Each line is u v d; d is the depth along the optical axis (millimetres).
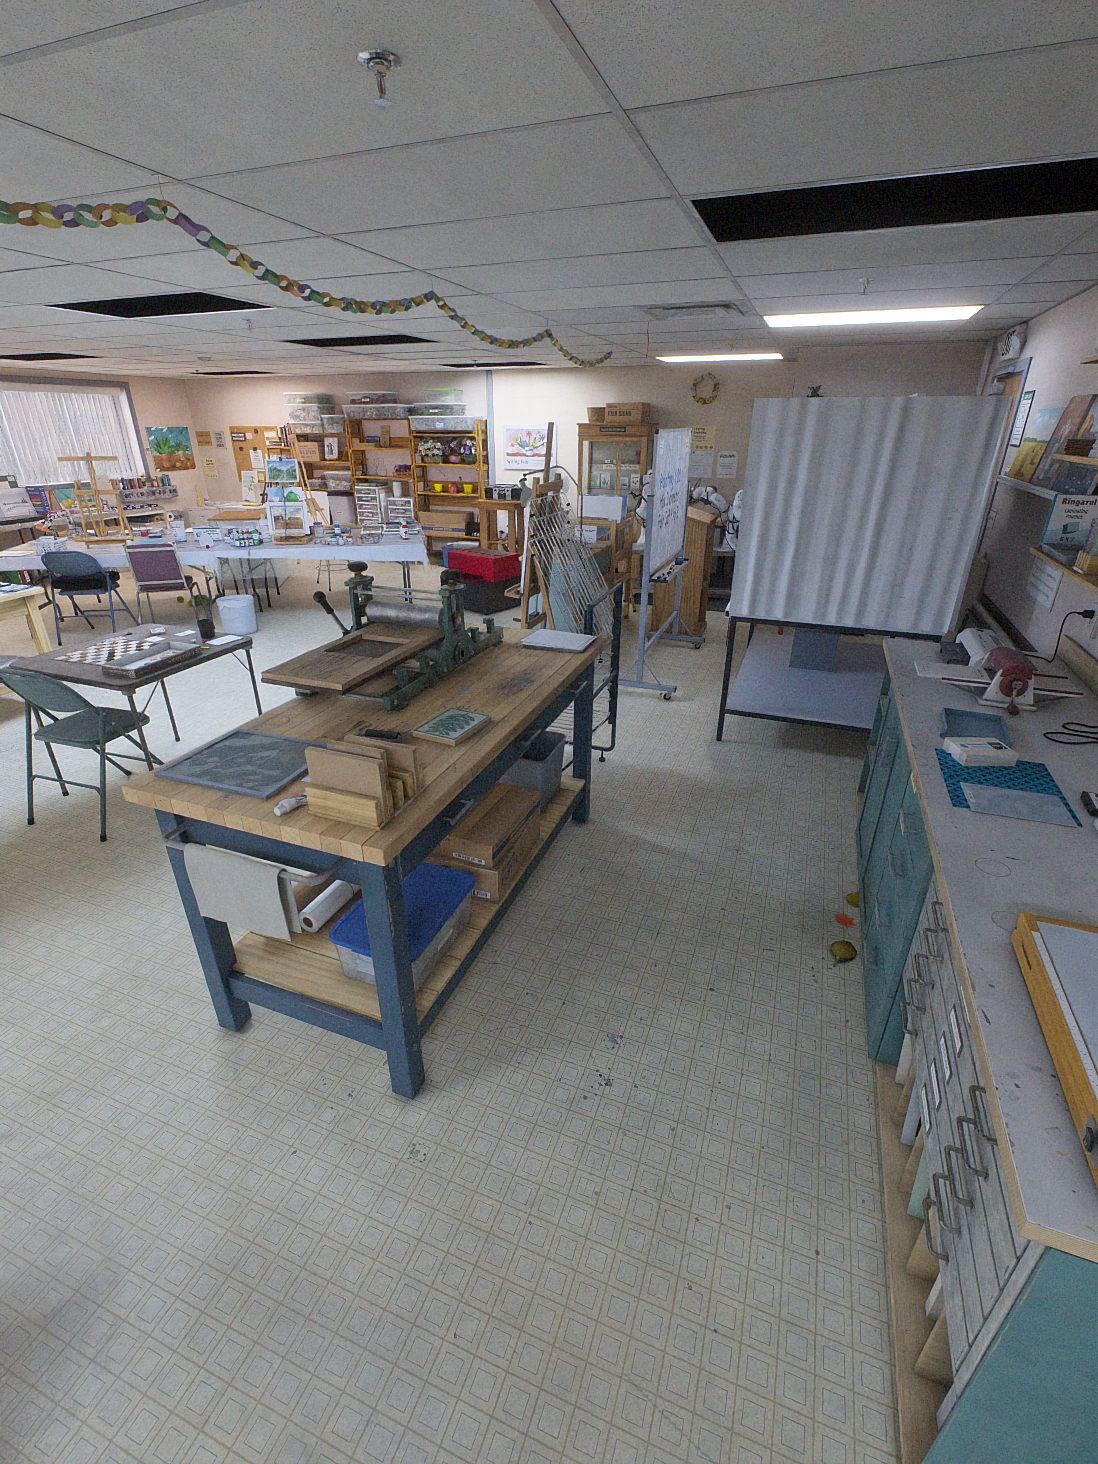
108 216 2060
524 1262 1518
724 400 7152
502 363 7102
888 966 1828
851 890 2733
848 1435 1256
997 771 1805
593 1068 1977
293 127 1446
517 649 2718
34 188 1816
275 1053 2022
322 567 8880
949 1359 1202
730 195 1865
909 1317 1335
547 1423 1272
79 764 3737
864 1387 1319
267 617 6582
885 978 1848
